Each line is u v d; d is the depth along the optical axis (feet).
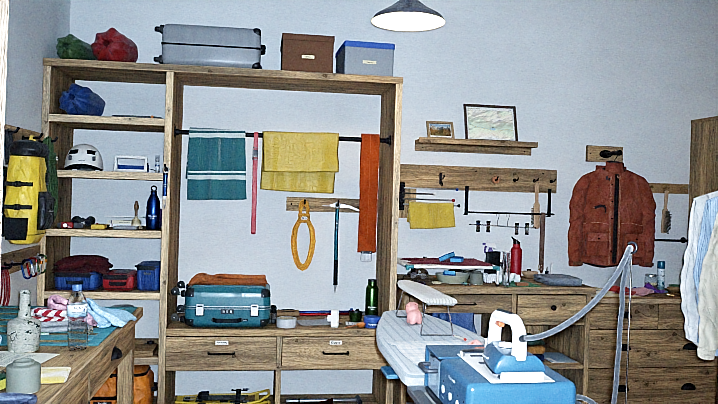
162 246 12.023
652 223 14.520
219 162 12.536
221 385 13.779
